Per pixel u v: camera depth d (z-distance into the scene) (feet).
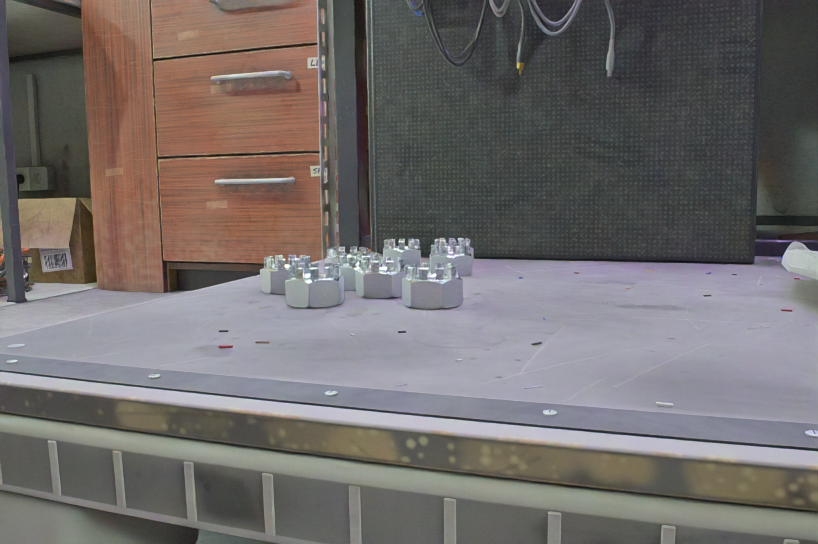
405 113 3.156
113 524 1.297
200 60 5.562
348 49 3.755
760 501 0.824
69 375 1.237
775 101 5.722
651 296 2.037
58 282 6.684
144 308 1.957
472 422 0.981
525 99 2.976
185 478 1.070
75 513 1.212
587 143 2.916
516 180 3.031
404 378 1.212
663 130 2.812
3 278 6.039
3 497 1.237
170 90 5.688
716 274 2.497
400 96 3.154
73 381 1.212
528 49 2.946
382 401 1.071
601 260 2.968
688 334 1.520
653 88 2.804
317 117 5.292
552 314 1.782
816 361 1.269
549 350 1.398
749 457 0.832
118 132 5.909
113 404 1.130
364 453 0.989
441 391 1.132
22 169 8.264
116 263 6.085
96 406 1.142
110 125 5.927
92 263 6.694
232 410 1.055
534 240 3.038
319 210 5.382
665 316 1.730
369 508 0.976
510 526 0.911
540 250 3.035
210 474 1.058
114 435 1.126
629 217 2.898
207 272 5.984
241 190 5.584
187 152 5.706
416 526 0.955
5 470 1.207
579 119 2.914
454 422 0.983
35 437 1.172
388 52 3.146
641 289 2.173
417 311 1.854
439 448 0.951
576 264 2.868
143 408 1.109
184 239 5.820
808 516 0.805
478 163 3.076
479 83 3.031
